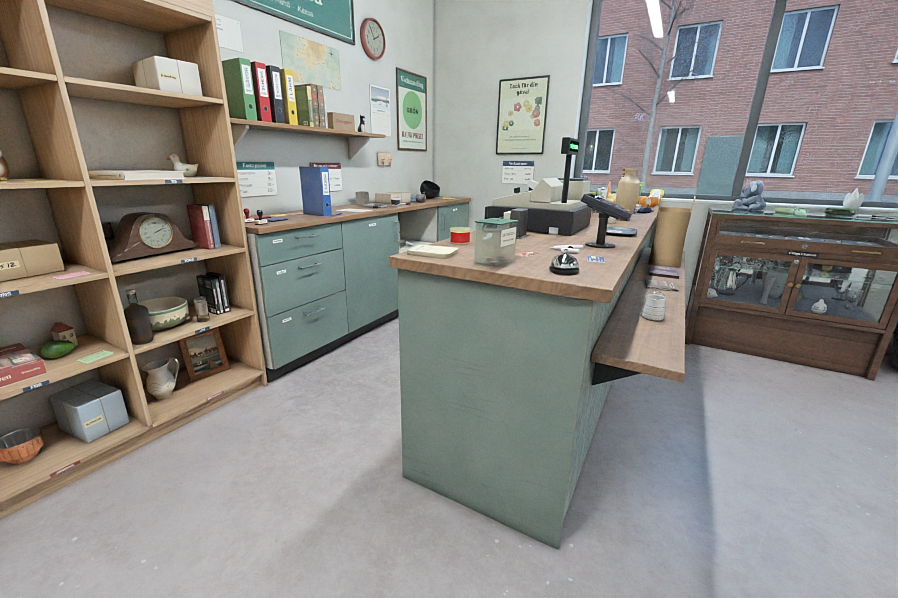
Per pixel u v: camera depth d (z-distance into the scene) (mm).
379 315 3003
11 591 1177
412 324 1382
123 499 1502
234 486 1568
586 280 1077
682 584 1221
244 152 2343
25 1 1296
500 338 1220
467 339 1283
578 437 1283
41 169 1593
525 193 1823
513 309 1172
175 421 1888
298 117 2483
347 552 1308
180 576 1226
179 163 1925
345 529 1390
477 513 1460
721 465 1710
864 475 1665
